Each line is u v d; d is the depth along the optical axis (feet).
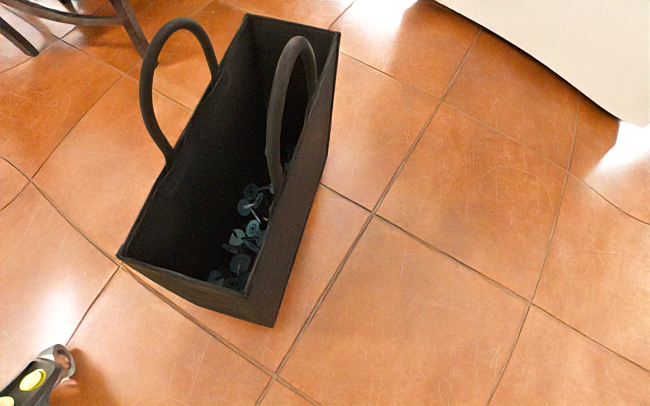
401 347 2.199
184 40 3.211
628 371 2.153
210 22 3.324
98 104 2.875
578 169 2.832
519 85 3.182
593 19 2.535
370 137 2.847
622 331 2.259
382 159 2.765
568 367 2.145
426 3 3.602
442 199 2.642
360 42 3.286
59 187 2.537
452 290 2.363
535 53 3.123
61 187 2.538
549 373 2.132
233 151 2.081
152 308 2.224
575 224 2.610
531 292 2.374
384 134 2.865
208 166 1.793
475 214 2.603
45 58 3.124
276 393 2.061
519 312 2.316
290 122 2.458
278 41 1.871
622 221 2.647
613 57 2.637
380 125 2.900
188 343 2.150
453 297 2.344
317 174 2.423
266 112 2.456
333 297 2.306
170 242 1.602
